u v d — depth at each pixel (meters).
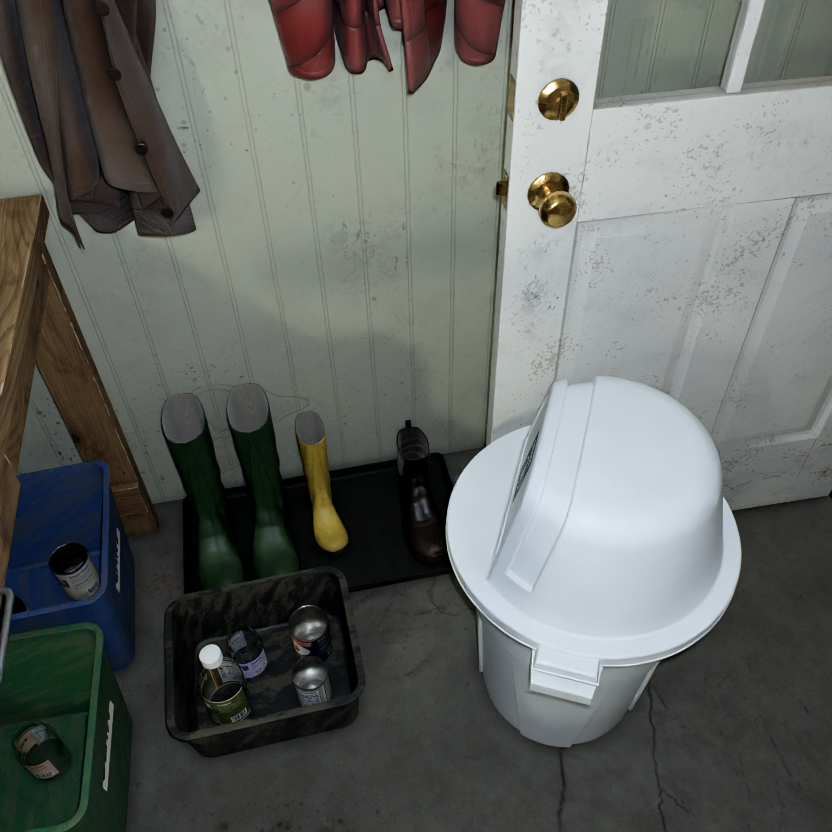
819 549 1.846
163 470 1.894
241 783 1.511
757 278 1.396
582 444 1.151
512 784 1.501
